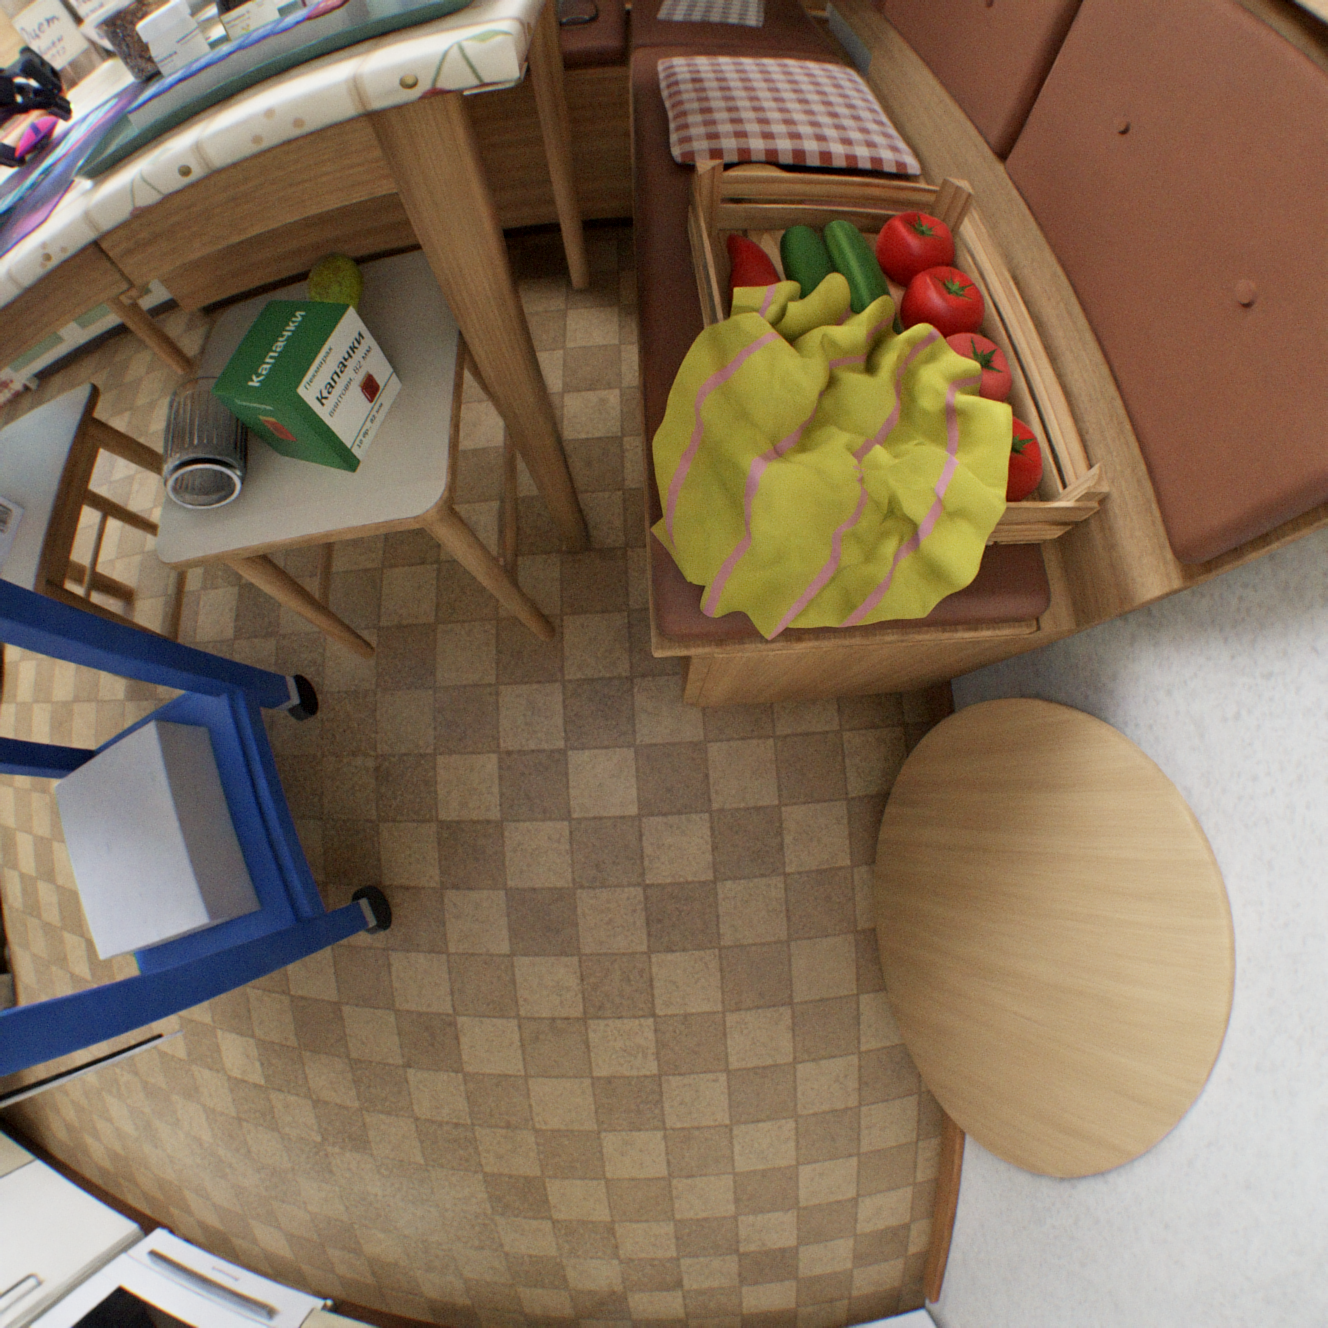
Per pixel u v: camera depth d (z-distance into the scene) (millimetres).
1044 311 442
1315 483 186
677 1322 605
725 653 474
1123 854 398
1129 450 373
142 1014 274
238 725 620
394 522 425
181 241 251
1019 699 536
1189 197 208
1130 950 373
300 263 942
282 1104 680
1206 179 187
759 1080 733
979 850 581
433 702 840
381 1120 691
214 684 583
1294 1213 116
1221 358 232
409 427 440
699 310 470
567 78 653
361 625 862
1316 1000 191
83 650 377
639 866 800
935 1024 619
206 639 849
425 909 775
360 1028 727
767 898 794
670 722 844
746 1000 761
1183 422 278
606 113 753
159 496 907
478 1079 720
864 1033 750
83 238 159
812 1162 699
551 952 769
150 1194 562
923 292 411
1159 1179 271
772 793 825
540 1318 596
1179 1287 168
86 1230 345
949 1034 590
